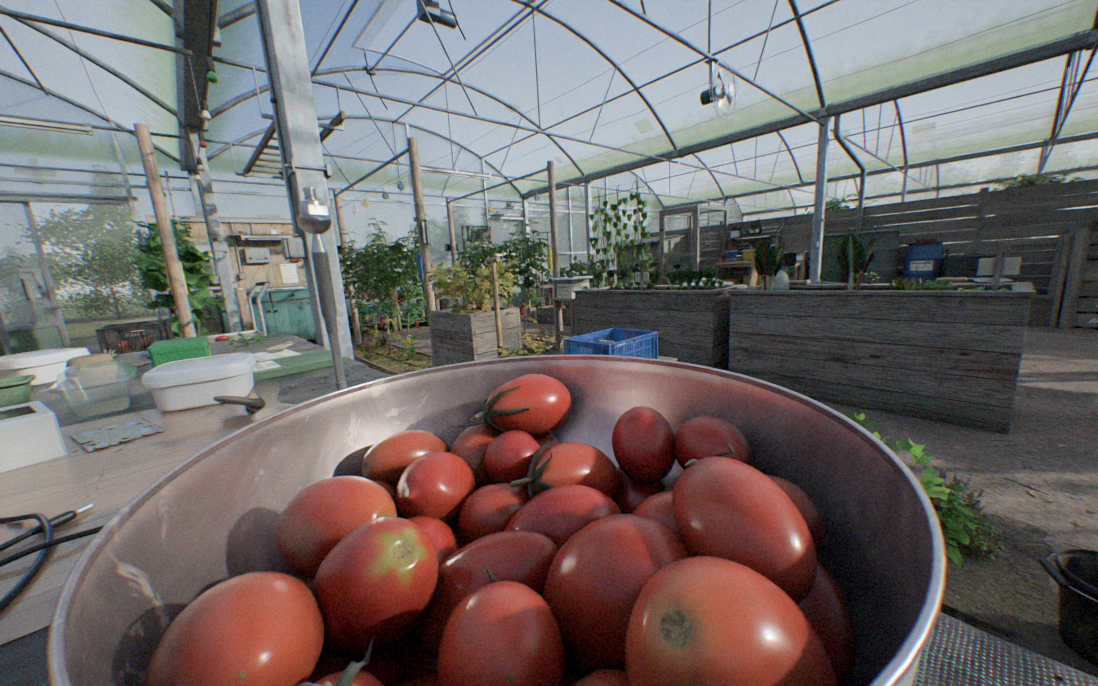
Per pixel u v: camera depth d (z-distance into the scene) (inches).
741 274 300.01
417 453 10.56
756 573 3.97
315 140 55.44
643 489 10.09
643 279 141.82
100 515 14.48
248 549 7.92
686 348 130.36
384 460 10.14
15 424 18.84
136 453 19.86
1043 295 172.31
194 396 26.40
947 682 7.30
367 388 11.50
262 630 4.37
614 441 10.33
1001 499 60.47
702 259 281.54
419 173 138.40
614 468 10.08
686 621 3.36
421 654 6.83
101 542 4.94
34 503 15.62
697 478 5.86
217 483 7.66
